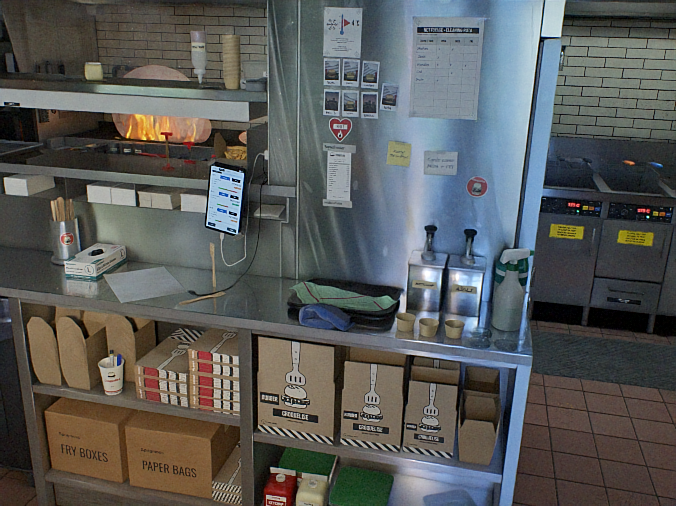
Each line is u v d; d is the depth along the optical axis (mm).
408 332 1914
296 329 1942
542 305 4529
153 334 2370
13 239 2536
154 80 2477
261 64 2271
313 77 2074
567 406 3270
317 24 2021
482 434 1939
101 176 2359
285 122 2136
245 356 2018
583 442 2977
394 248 2188
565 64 4456
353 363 1966
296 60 2065
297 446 2082
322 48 2040
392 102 2040
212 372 2094
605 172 4485
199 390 2127
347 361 1967
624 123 4483
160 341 2518
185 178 2284
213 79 5070
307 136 2138
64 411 2335
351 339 1909
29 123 4587
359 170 2133
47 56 4649
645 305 4029
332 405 2017
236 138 5036
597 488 2669
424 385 1952
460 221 2107
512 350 1823
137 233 2397
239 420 2104
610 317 4366
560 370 3616
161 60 5121
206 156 4590
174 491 2306
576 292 4104
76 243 2382
